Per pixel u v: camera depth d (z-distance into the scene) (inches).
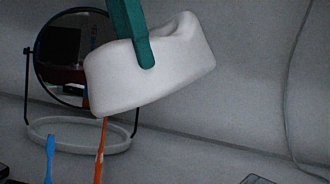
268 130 55.80
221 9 52.84
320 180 54.51
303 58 52.99
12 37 57.27
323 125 54.70
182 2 53.24
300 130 55.25
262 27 52.72
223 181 53.07
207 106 56.09
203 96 55.83
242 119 55.90
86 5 54.91
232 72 54.56
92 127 56.37
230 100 55.49
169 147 55.89
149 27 54.54
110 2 37.07
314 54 52.70
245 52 53.73
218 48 54.05
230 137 56.71
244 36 53.27
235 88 55.02
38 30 56.56
